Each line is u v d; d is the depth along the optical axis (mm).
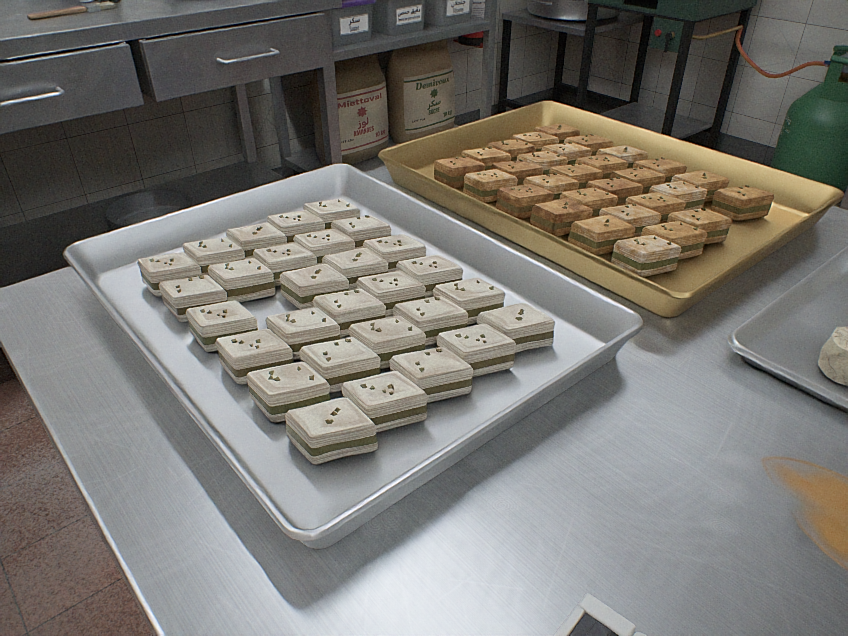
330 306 508
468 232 601
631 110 3101
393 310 514
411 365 449
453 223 613
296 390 432
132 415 452
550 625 329
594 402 461
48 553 1345
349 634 325
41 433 1622
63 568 1317
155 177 2411
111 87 1520
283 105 2567
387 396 423
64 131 2149
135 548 366
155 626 330
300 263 574
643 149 812
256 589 345
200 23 1604
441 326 502
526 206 675
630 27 3190
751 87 2864
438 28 2474
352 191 719
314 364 457
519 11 3105
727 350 509
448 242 621
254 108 2542
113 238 596
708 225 623
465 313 503
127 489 400
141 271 573
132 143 2305
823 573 352
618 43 3271
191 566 357
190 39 1586
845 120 2361
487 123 845
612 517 382
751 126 2927
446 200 696
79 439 434
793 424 443
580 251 567
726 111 2987
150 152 2359
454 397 464
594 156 754
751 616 332
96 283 587
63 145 2165
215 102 2432
